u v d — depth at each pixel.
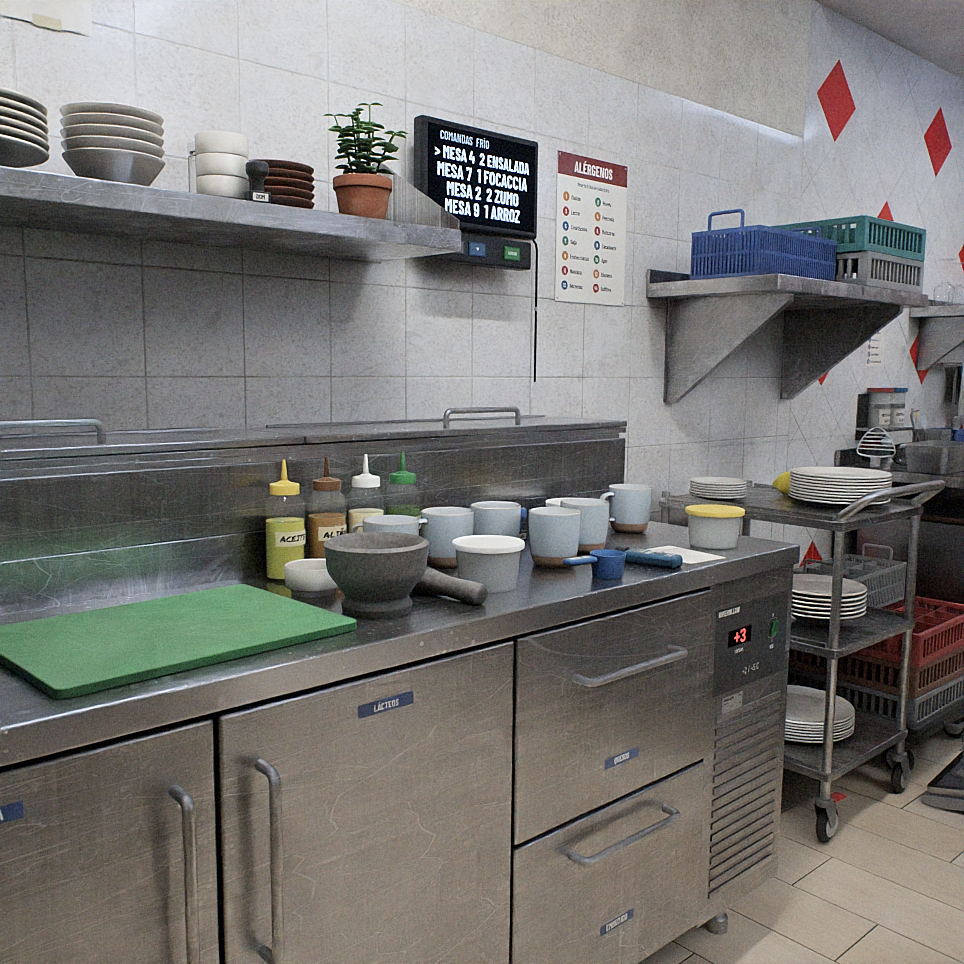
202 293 1.786
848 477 2.505
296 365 1.938
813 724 2.562
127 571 1.434
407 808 1.275
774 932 2.059
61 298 1.615
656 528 2.090
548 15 2.315
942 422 4.155
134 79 1.662
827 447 3.479
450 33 2.118
